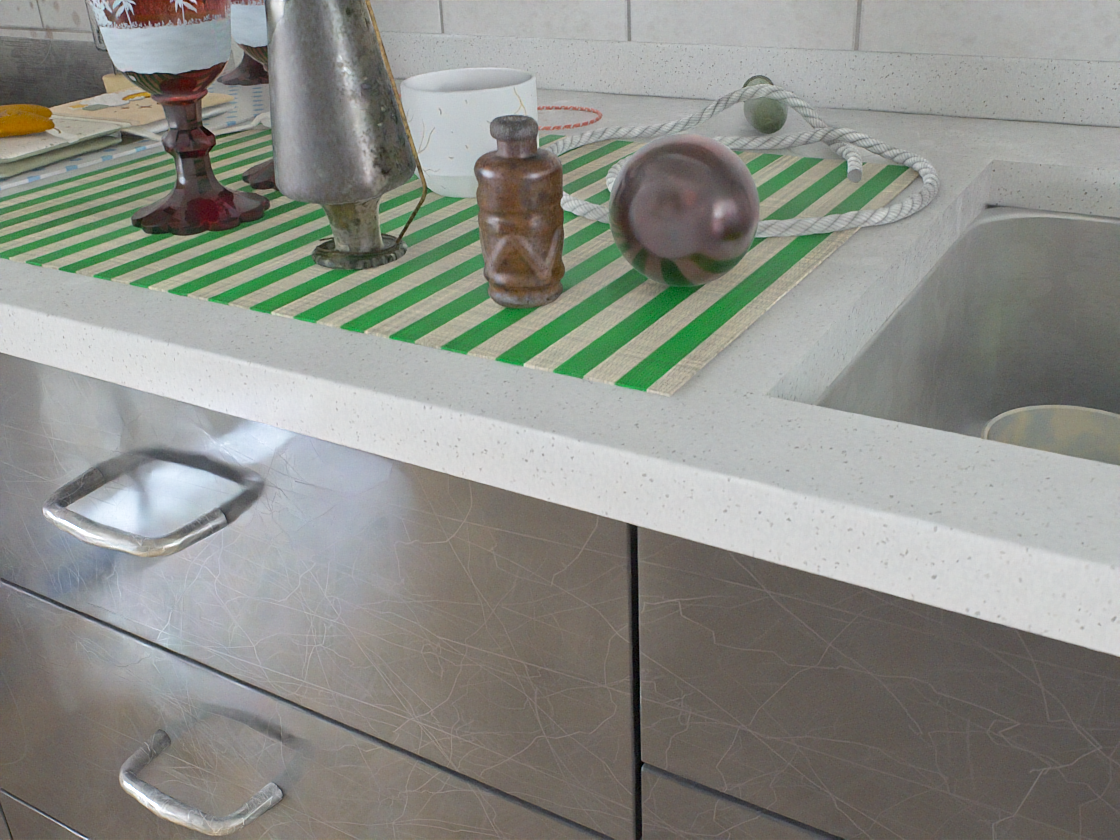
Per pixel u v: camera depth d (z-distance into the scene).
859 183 0.698
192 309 0.554
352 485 0.519
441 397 0.450
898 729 0.414
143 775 0.751
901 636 0.397
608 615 0.467
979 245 0.734
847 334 0.524
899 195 0.677
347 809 0.635
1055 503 0.359
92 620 0.703
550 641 0.492
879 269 0.562
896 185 0.690
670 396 0.442
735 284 0.546
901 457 0.390
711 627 0.441
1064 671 0.370
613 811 0.516
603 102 0.969
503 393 0.451
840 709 0.424
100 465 0.624
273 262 0.608
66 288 0.591
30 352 0.578
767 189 0.695
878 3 0.860
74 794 0.822
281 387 0.486
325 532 0.543
